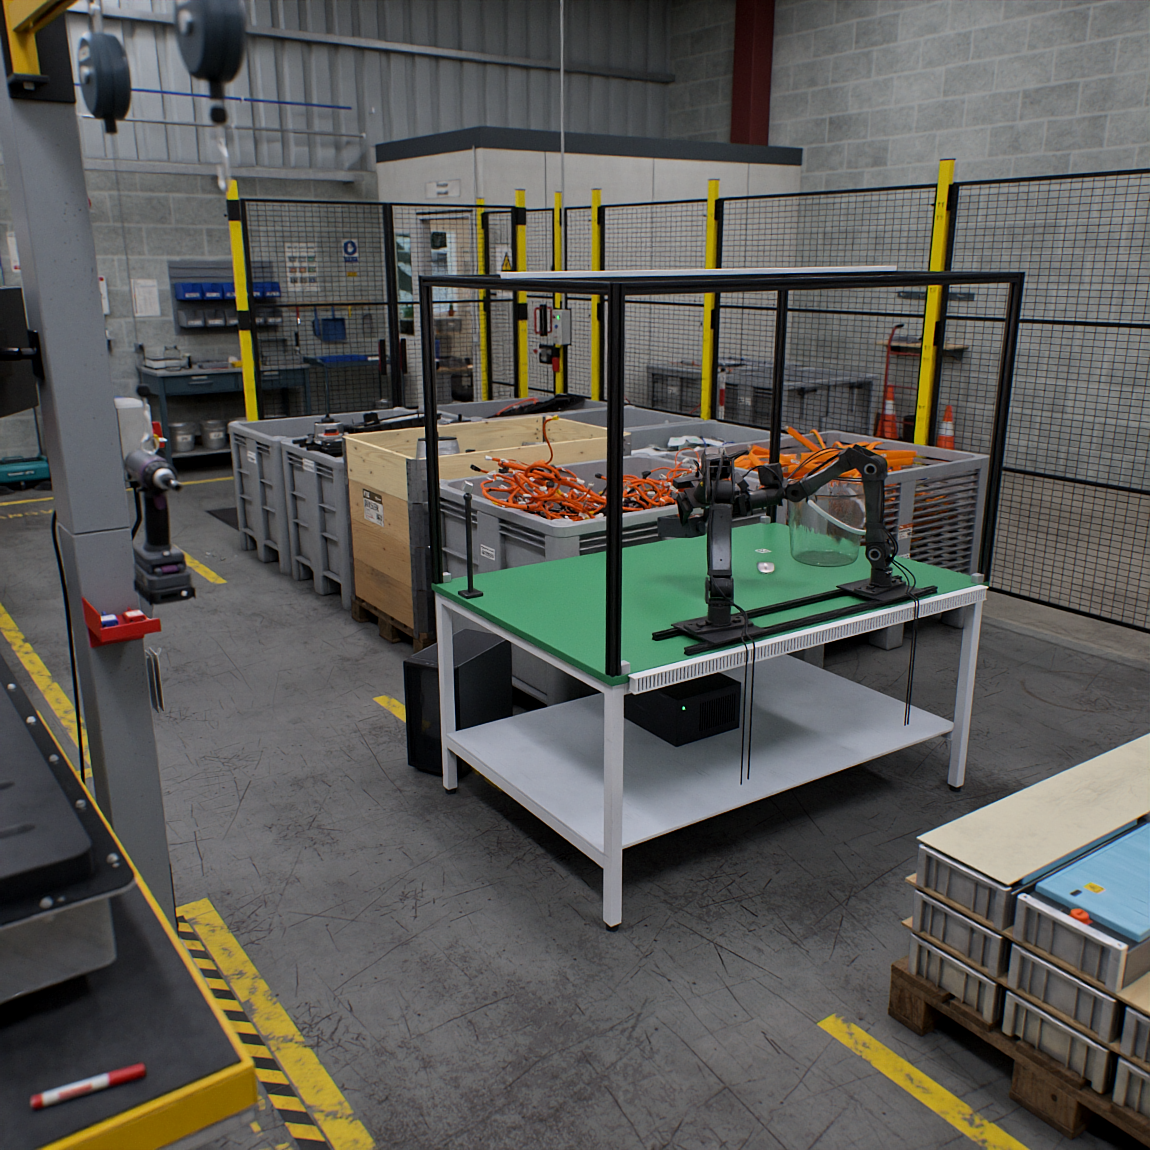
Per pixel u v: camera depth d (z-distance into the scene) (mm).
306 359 10019
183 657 5064
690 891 3197
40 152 2195
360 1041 2600
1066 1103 2313
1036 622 5507
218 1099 1501
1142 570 6393
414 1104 2410
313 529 5901
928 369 5561
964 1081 2477
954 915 2476
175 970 1711
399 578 5024
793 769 3439
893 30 9617
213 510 7938
